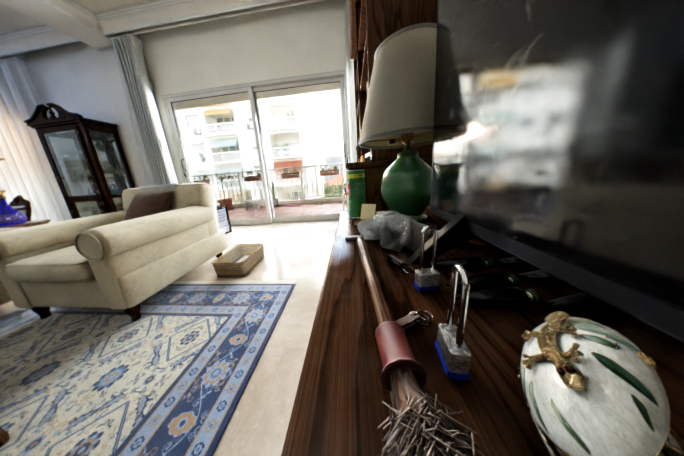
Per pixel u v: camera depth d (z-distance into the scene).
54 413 0.569
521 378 0.111
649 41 0.100
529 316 0.187
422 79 0.387
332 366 0.154
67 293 0.911
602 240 0.125
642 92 0.104
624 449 0.067
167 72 2.432
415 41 0.390
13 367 0.733
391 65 0.416
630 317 0.176
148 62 2.420
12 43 2.273
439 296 0.228
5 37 2.223
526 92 0.174
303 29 2.192
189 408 0.564
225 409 0.557
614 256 0.120
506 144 0.201
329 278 0.287
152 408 0.569
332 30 2.172
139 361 0.729
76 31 2.110
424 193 0.486
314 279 1.256
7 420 0.557
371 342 0.173
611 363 0.085
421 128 0.386
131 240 0.905
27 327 0.957
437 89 0.346
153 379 0.657
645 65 0.102
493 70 0.211
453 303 0.142
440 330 0.151
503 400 0.122
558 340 0.107
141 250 0.972
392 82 0.413
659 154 0.099
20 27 2.138
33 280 0.859
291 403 0.568
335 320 0.203
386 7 0.716
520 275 0.240
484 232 0.245
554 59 0.148
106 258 0.832
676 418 0.106
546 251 0.164
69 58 2.485
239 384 0.625
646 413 0.070
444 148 0.336
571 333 0.103
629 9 0.106
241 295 1.121
